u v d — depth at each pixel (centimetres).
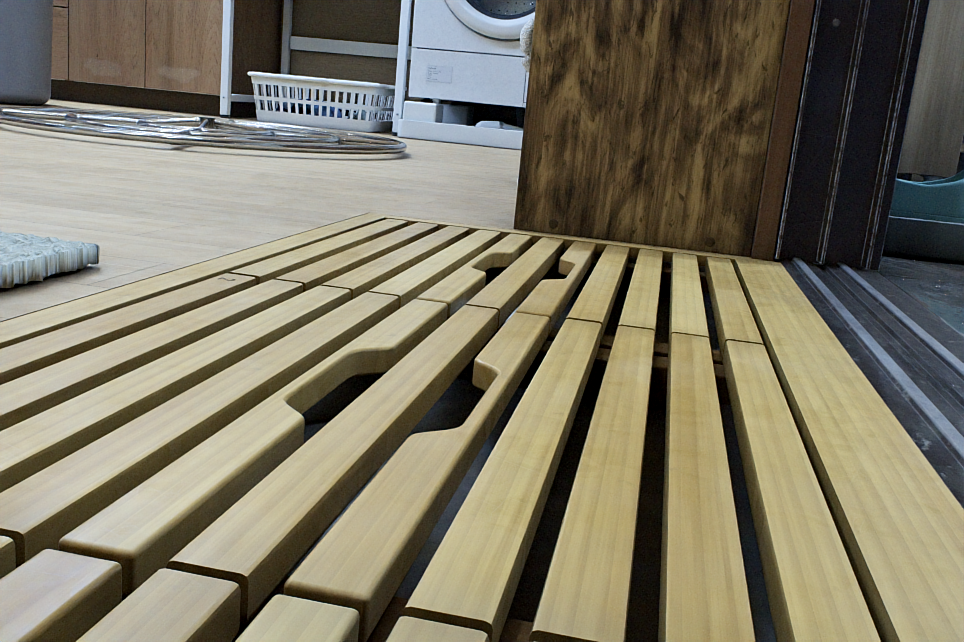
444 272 78.8
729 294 78.8
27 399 38.9
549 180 105.1
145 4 335.2
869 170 99.2
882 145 98.5
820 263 99.6
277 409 40.5
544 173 105.1
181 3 332.4
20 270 57.0
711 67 99.4
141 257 70.4
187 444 37.4
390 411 41.7
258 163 161.3
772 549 31.9
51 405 40.1
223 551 27.9
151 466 34.8
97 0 338.4
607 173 103.7
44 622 23.6
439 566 28.3
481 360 51.4
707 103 100.2
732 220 102.1
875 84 97.4
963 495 37.8
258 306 59.8
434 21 304.3
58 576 25.7
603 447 39.7
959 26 208.7
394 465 35.6
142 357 46.8
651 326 63.8
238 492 34.1
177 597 25.2
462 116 356.2
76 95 354.8
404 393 44.4
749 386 51.3
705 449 40.7
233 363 49.0
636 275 83.9
